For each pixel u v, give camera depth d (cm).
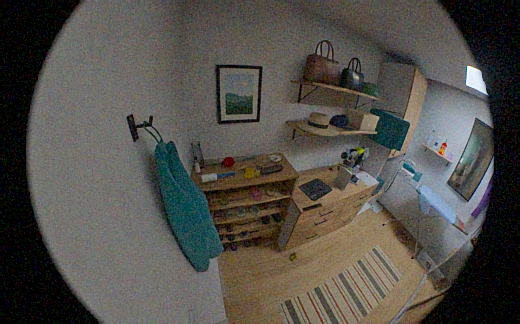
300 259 138.5
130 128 27.4
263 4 64.8
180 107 77.5
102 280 8.1
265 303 93.4
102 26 10.0
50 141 5.5
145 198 32.2
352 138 152.2
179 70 71.0
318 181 134.6
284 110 110.0
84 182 12.0
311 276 118.2
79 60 8.1
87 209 11.4
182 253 48.6
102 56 13.5
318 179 137.4
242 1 60.9
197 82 81.8
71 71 7.2
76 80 8.9
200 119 94.7
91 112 13.9
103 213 15.1
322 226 136.1
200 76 80.4
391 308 55.0
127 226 21.2
